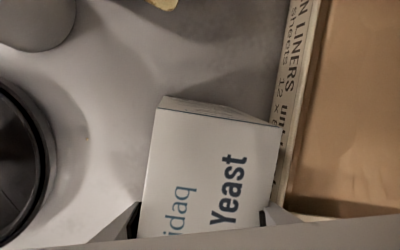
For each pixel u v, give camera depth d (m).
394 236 0.051
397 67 0.224
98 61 0.243
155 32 0.244
